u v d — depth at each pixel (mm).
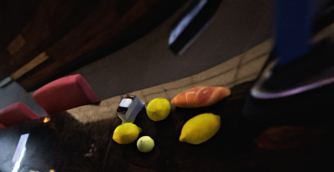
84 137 827
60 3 1915
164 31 1752
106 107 802
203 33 1479
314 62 330
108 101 808
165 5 1728
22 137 1258
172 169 521
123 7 1789
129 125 593
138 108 661
